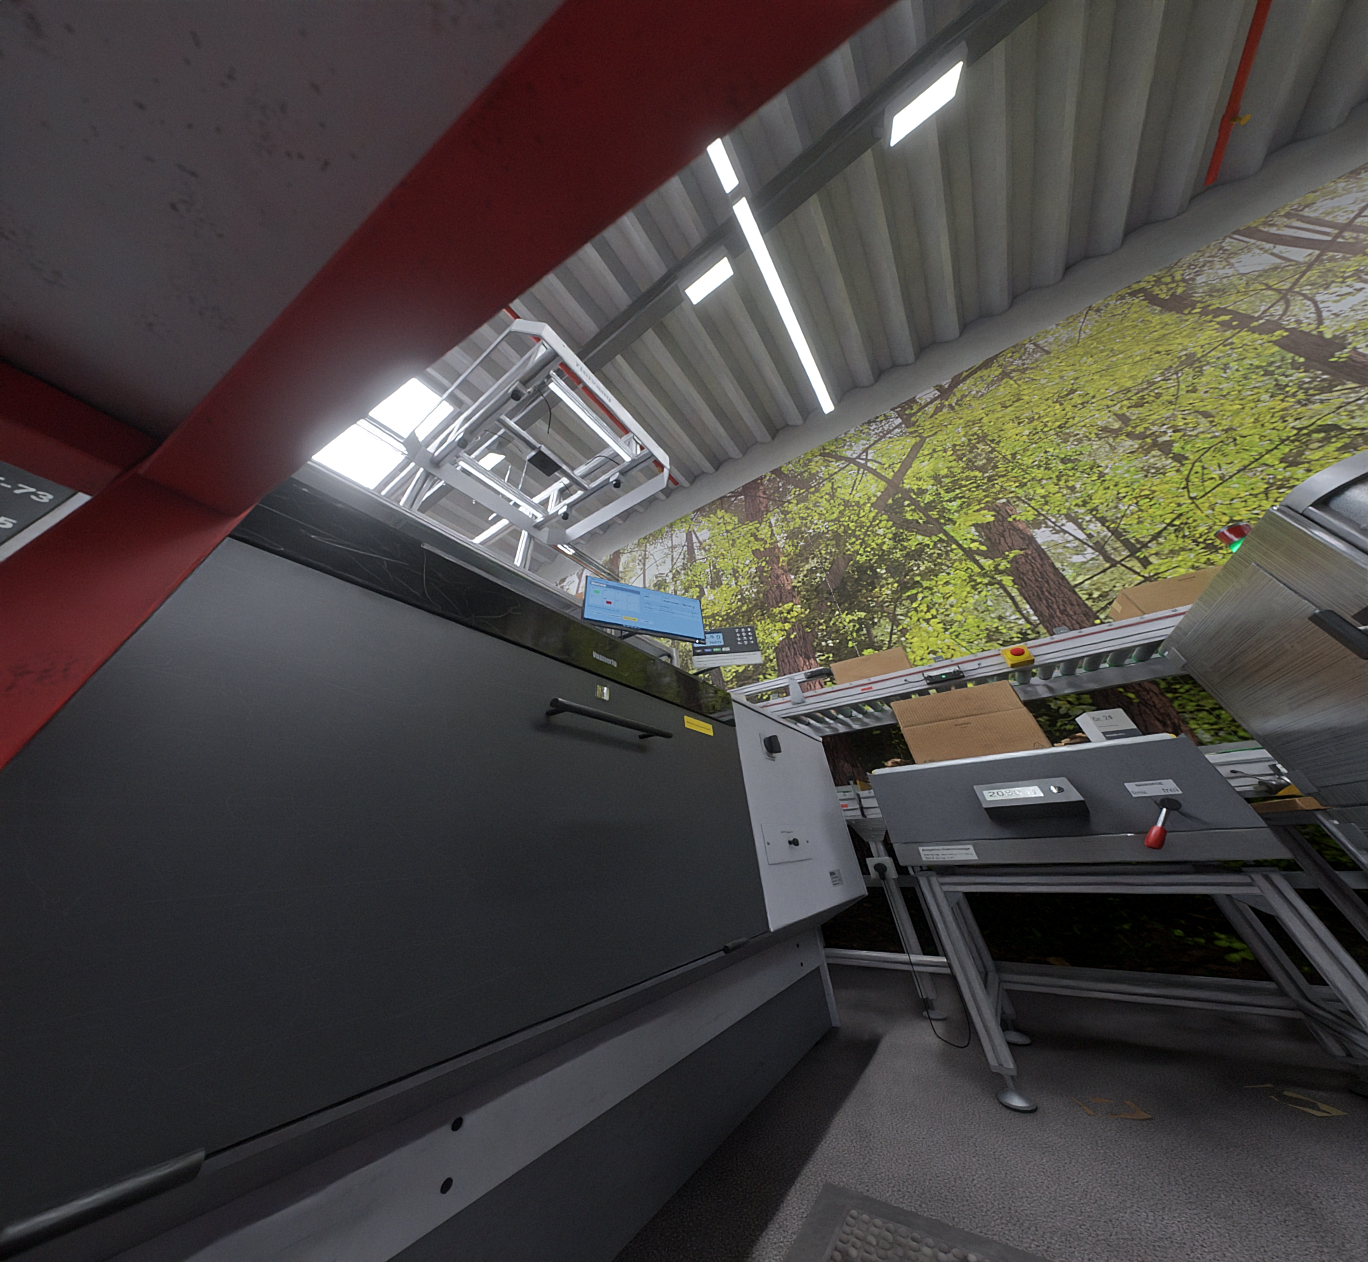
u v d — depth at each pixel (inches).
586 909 17.92
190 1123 8.57
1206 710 60.20
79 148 4.66
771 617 114.52
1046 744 40.29
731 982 33.04
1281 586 21.20
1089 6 78.62
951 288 114.81
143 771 10.01
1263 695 26.20
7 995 7.67
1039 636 76.43
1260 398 74.95
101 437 7.09
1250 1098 29.57
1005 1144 26.33
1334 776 24.13
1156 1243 19.63
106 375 6.78
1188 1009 44.26
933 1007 45.81
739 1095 29.34
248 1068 9.41
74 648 5.98
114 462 7.11
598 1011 17.33
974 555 90.70
